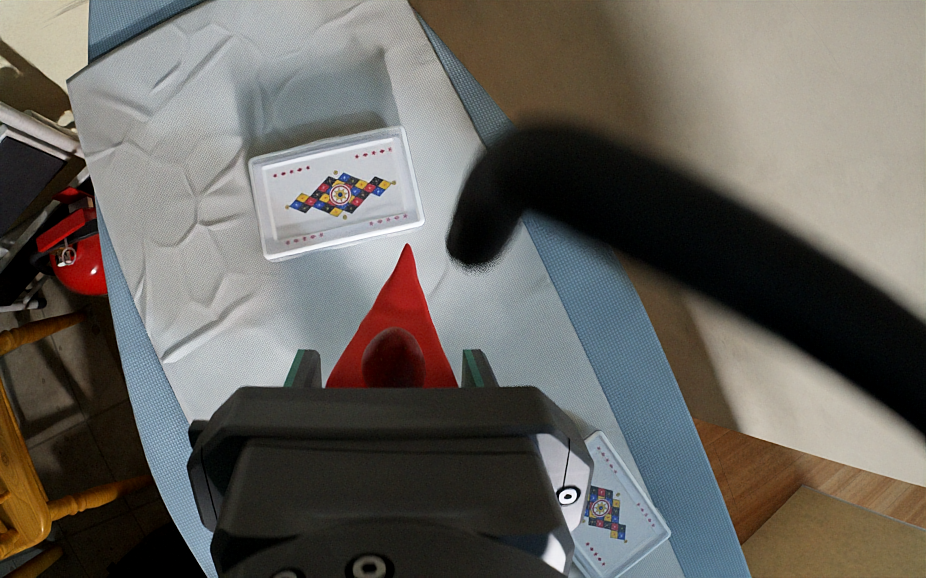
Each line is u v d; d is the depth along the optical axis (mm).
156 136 363
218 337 360
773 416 446
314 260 372
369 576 87
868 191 258
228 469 154
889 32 199
